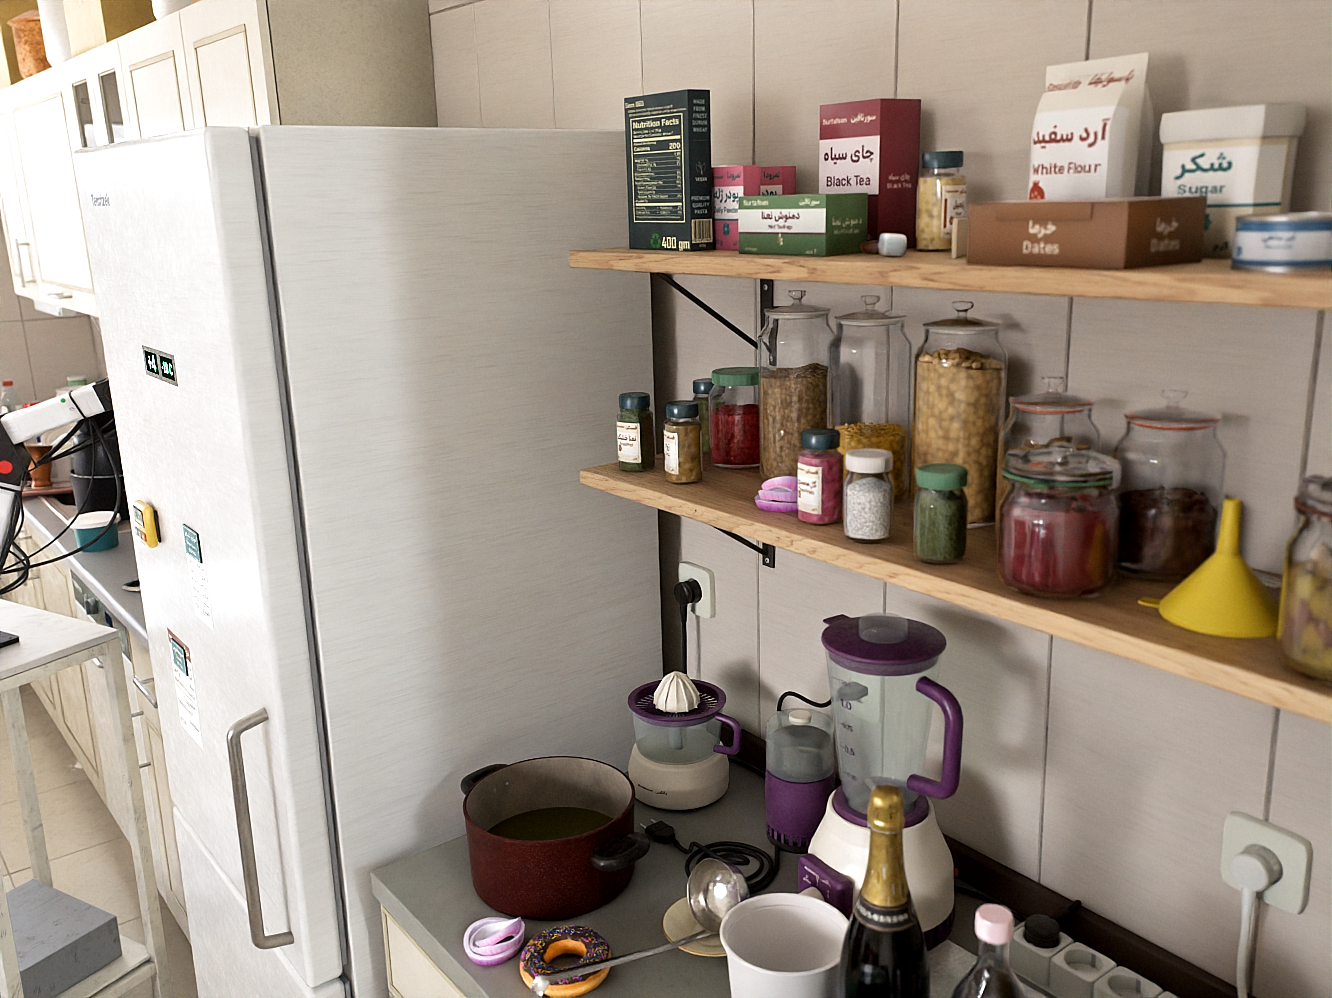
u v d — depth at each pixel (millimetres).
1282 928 1193
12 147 4022
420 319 1541
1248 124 990
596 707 1843
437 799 1695
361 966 1669
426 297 1541
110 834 3429
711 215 1460
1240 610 980
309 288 1445
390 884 1541
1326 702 864
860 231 1296
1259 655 938
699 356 1777
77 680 3386
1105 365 1235
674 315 1809
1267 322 1096
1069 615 1033
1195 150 1033
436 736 1674
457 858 1595
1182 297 895
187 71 2424
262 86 2109
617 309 1729
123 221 1696
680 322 1800
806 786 1553
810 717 1572
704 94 1420
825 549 1261
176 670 1937
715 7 1615
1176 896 1282
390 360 1526
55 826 3485
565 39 1911
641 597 1858
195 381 1553
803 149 1528
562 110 1954
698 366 1783
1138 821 1303
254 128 1392
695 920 1432
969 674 1459
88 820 3511
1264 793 1181
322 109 2162
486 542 1665
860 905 1129
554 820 1608
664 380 1859
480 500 1646
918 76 1362
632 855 1414
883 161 1317
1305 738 1138
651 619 1879
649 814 1691
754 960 1320
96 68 2981
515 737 1759
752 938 1315
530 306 1638
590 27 1851
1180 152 1045
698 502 1441
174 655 1916
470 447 1621
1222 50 1087
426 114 2284
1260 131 987
